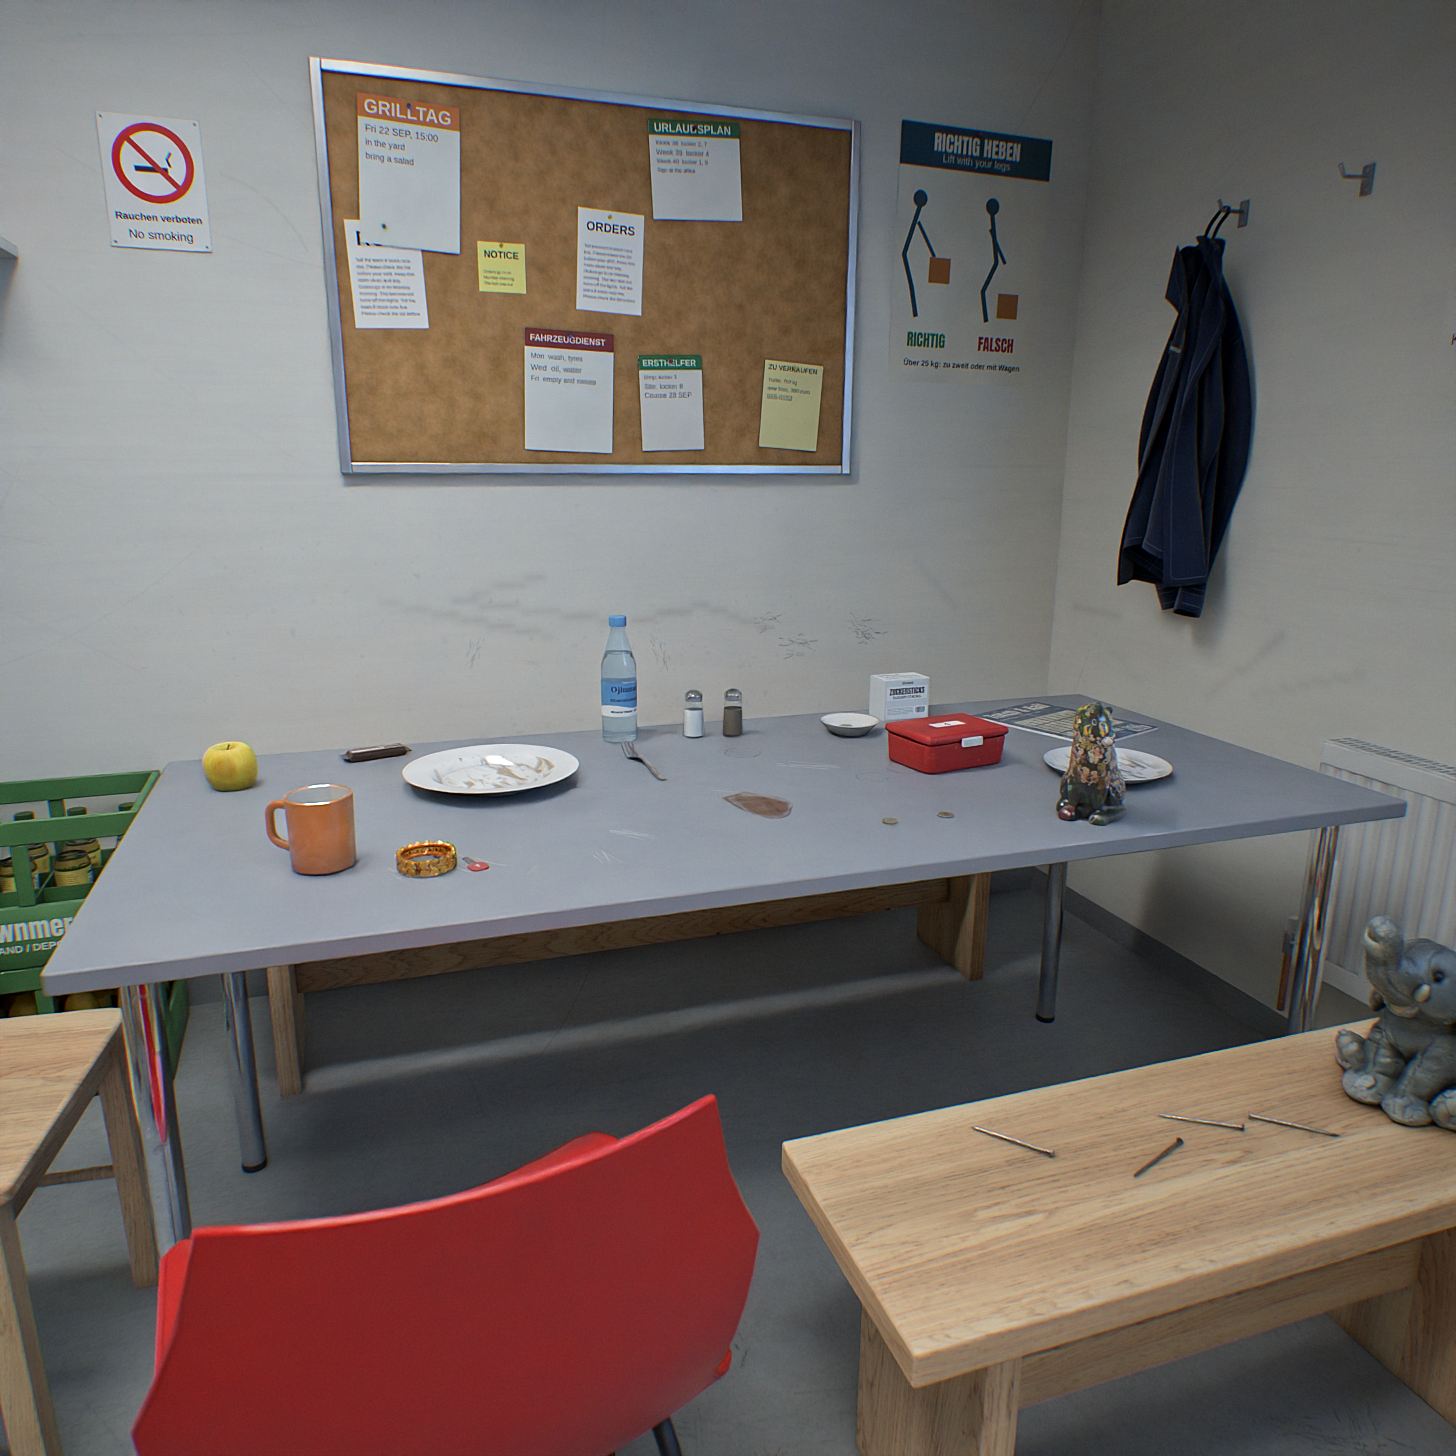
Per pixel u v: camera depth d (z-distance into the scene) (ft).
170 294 7.014
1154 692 8.614
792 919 8.360
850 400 8.621
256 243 7.105
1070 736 6.428
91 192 6.752
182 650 7.523
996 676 9.762
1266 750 7.573
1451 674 6.238
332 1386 2.185
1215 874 8.123
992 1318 3.303
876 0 8.043
